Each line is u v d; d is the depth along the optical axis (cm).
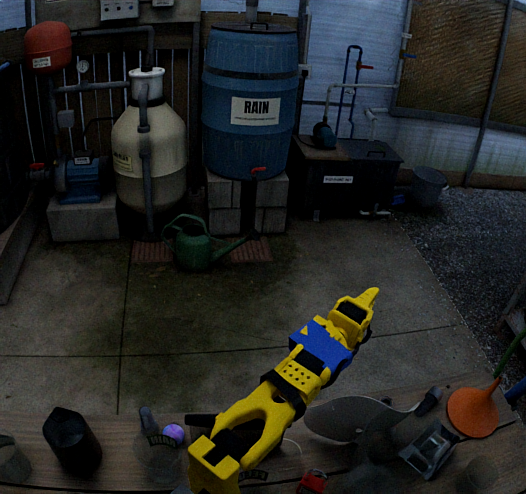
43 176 222.8
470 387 72.5
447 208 307.8
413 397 71.8
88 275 218.8
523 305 221.3
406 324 205.4
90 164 224.3
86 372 168.6
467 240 273.7
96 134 267.6
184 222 260.7
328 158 250.3
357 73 259.2
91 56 233.1
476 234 281.5
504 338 198.7
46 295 203.3
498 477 56.7
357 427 57.6
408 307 215.7
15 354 170.1
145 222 241.1
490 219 302.3
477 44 261.3
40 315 191.7
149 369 174.1
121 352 180.2
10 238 193.9
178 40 231.1
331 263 241.9
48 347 176.5
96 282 214.9
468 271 245.3
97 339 184.2
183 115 271.0
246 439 61.3
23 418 61.4
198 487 41.4
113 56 236.4
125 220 250.6
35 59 172.5
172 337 189.9
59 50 175.9
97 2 198.2
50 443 53.8
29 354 171.5
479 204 320.1
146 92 185.8
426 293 225.5
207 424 56.5
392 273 238.1
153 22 213.2
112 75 244.3
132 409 156.9
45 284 209.8
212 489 38.0
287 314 207.1
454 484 56.7
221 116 211.3
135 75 194.0
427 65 270.1
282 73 198.8
